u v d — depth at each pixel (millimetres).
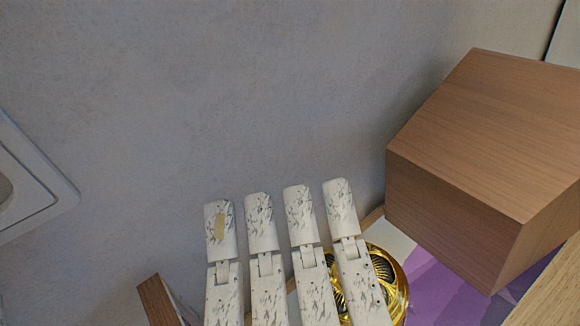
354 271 134
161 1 204
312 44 293
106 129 219
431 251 412
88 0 182
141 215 265
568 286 360
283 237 402
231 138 285
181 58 228
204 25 227
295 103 312
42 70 184
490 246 319
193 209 295
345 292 131
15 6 166
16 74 178
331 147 378
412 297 380
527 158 306
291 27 271
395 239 444
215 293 135
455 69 414
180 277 324
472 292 372
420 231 410
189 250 315
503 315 349
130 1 194
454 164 332
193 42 228
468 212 321
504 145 323
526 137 319
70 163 215
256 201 151
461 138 348
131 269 283
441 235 377
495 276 335
